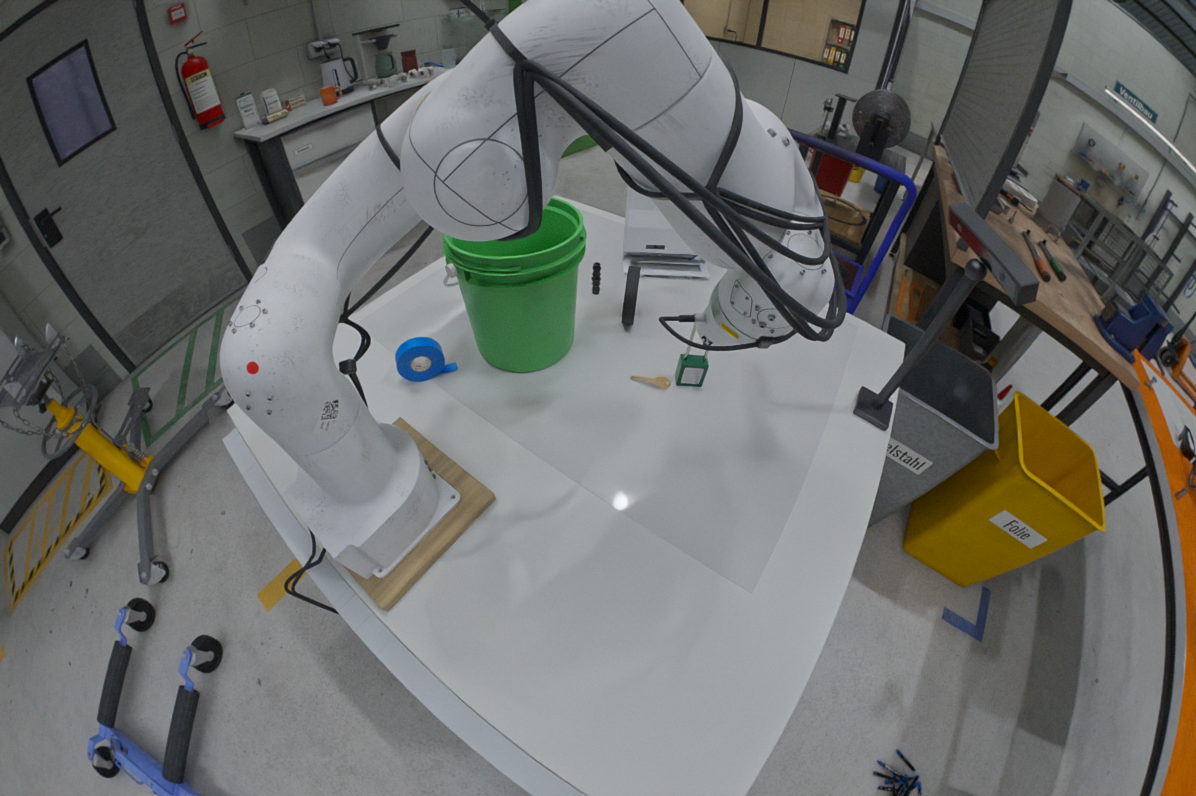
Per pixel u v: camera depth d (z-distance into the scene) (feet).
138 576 3.213
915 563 3.752
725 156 0.571
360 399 1.044
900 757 2.478
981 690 2.717
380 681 3.048
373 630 1.199
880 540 3.960
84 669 2.243
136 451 3.724
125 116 3.263
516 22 0.423
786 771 2.582
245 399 0.715
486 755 0.979
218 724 2.456
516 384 1.879
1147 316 1.730
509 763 0.968
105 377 4.835
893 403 1.816
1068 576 3.310
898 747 2.548
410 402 1.804
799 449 1.685
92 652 2.425
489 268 1.418
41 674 1.863
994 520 2.751
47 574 2.781
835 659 3.202
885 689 2.944
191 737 2.275
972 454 2.613
